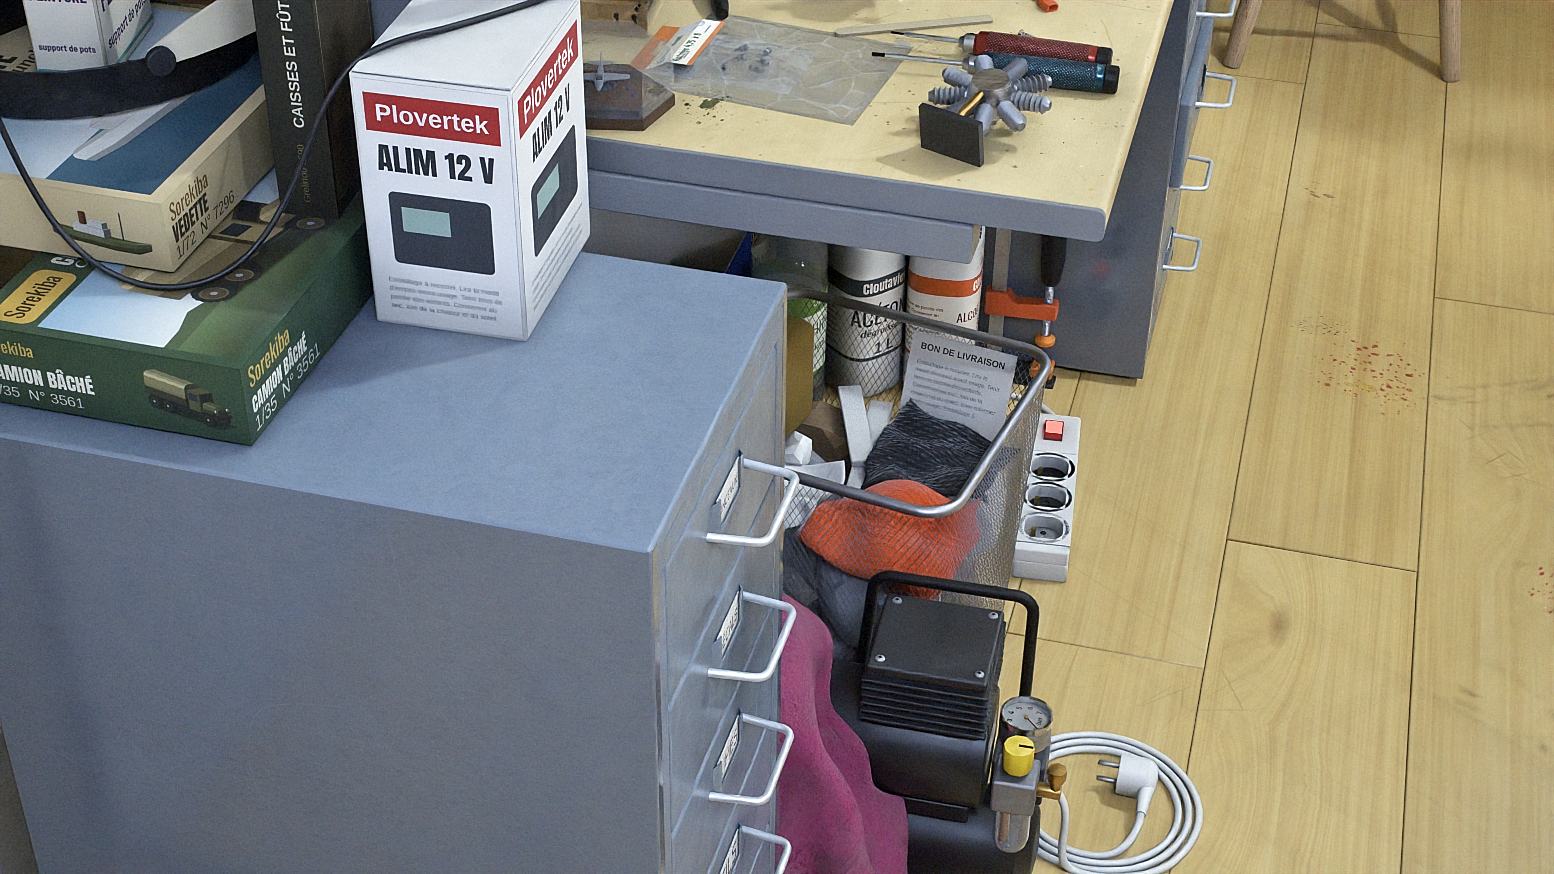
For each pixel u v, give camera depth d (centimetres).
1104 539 229.9
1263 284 271.0
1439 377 255.1
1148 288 244.8
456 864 135.3
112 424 125.4
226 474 121.9
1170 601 221.9
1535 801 200.0
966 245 139.0
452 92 124.0
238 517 123.4
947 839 182.9
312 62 127.6
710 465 126.8
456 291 131.8
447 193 128.0
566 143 135.0
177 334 123.1
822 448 205.0
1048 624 218.8
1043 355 197.8
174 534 125.4
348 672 128.2
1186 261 275.2
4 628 133.7
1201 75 244.3
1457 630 219.0
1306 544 229.7
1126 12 158.6
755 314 135.7
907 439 199.8
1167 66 229.5
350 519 121.2
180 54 132.7
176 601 128.5
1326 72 318.2
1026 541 223.0
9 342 123.8
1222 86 314.1
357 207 134.8
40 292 126.4
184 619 129.2
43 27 134.9
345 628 126.2
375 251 131.5
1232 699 210.5
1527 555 228.8
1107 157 141.1
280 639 128.1
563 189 135.7
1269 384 253.5
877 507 189.8
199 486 122.8
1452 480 239.1
